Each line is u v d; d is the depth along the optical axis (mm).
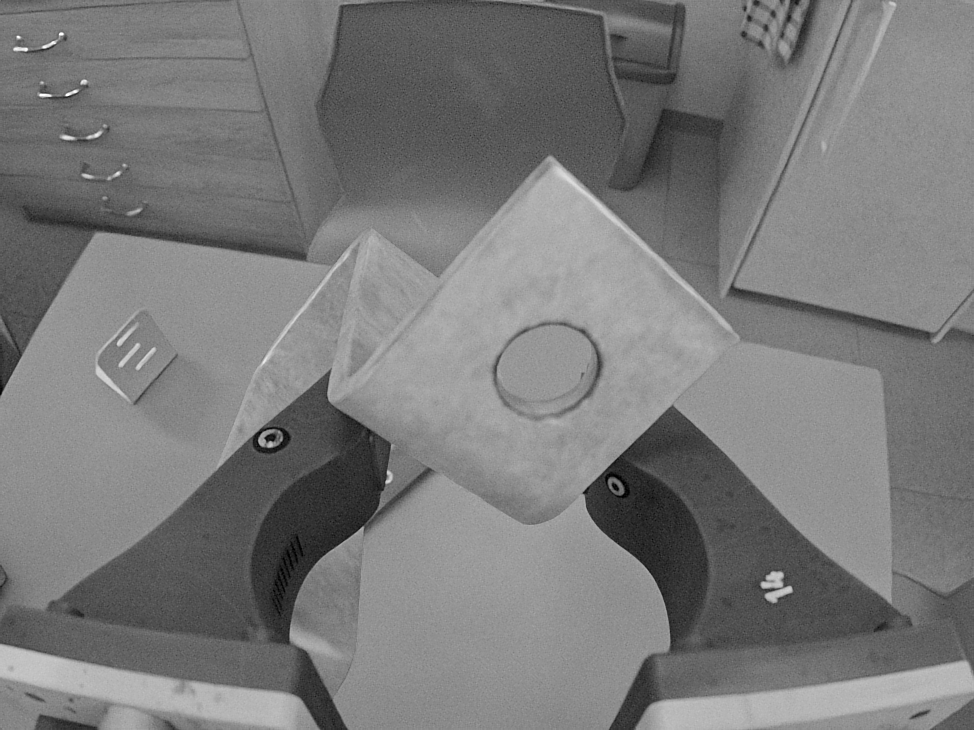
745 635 80
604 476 114
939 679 63
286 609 106
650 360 96
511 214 82
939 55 854
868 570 458
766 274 1405
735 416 528
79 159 1369
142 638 69
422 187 976
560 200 82
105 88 1161
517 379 546
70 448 511
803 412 529
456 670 430
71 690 62
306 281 599
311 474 104
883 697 62
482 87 851
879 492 491
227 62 1069
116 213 1454
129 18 1002
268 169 1295
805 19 1030
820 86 989
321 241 973
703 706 64
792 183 1176
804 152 1108
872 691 63
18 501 484
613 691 421
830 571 87
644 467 105
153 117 1216
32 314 1496
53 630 68
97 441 515
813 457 508
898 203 1134
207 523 94
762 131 1294
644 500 108
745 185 1397
